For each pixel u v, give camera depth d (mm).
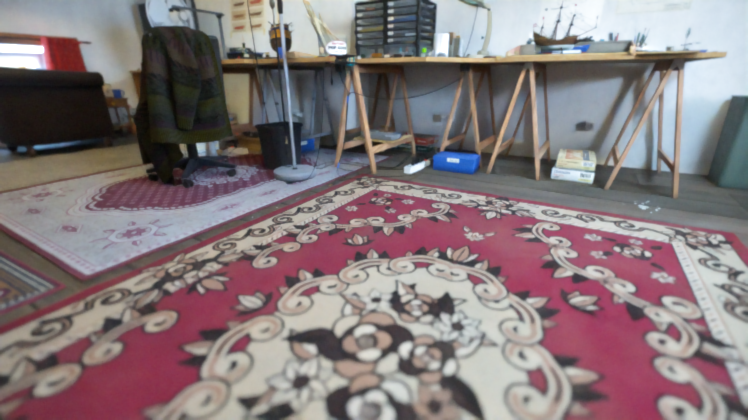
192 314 1028
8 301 1088
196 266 1288
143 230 1589
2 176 2456
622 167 2691
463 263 1304
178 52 1915
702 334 944
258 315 1023
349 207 1863
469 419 712
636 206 1889
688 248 1414
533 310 1042
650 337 935
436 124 3389
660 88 1880
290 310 1044
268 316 1019
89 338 934
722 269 1261
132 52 4357
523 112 2855
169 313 1032
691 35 2292
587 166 2298
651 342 917
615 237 1511
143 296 1113
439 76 3226
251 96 3707
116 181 2334
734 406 739
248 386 790
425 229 1593
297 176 2306
